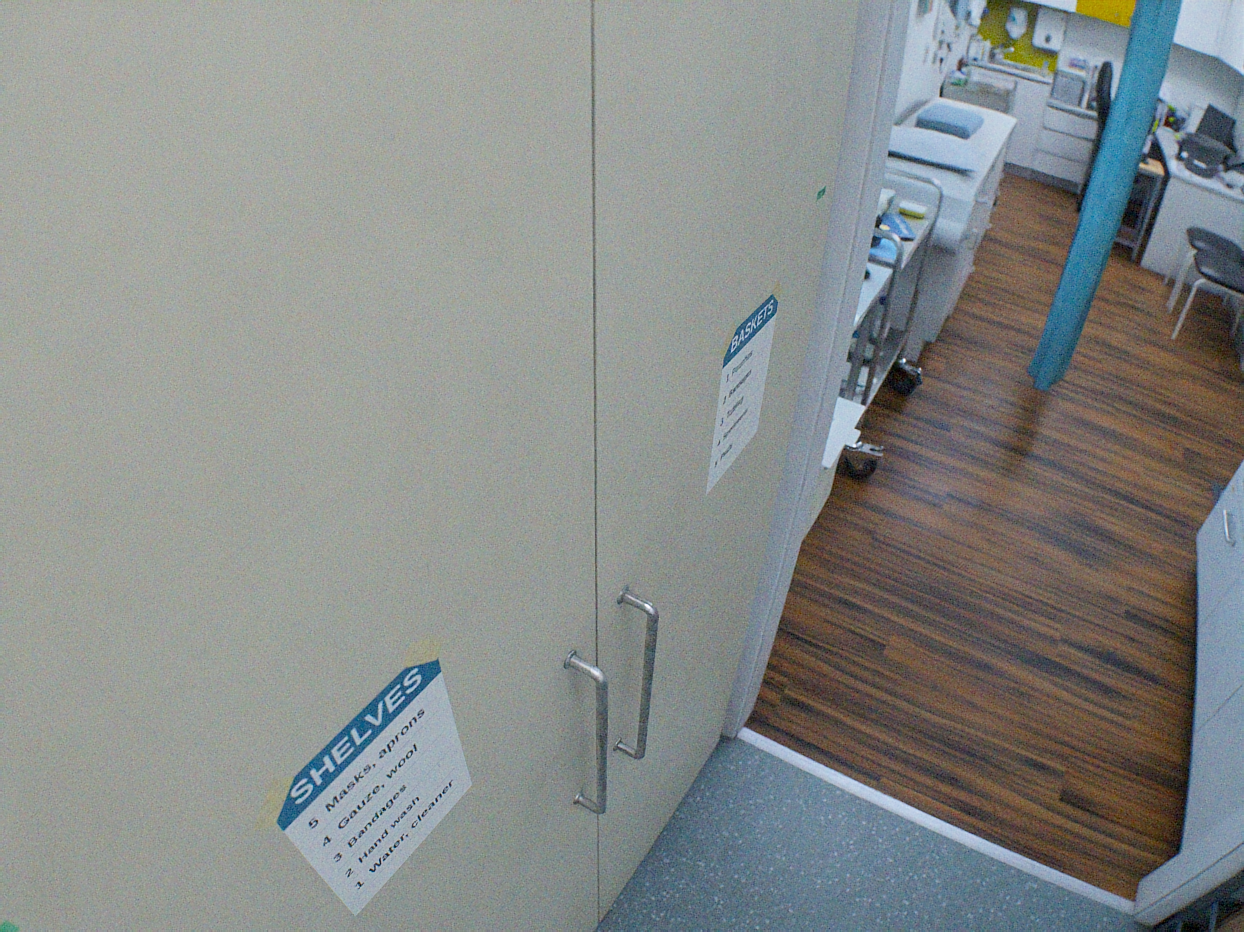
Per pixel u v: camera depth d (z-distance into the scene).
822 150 0.791
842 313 1.088
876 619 2.213
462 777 0.575
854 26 0.743
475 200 0.350
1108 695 1.938
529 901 0.899
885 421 2.977
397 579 0.409
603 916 1.447
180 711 0.297
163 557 0.266
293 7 0.225
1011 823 1.669
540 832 0.817
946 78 4.576
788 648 2.142
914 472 2.735
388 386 0.348
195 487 0.270
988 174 3.063
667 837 1.709
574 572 0.619
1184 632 2.088
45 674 0.230
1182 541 2.410
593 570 0.653
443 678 0.494
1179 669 1.979
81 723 0.250
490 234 0.370
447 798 0.565
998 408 3.054
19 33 0.152
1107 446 2.854
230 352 0.263
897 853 1.642
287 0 0.222
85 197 0.192
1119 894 1.470
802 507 1.380
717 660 1.328
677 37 0.446
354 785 0.440
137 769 0.282
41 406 0.203
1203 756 1.556
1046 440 2.884
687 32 0.454
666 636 0.951
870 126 0.893
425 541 0.420
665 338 0.604
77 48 0.169
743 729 1.937
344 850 0.455
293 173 0.257
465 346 0.387
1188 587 2.236
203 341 0.251
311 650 0.364
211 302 0.248
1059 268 4.223
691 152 0.523
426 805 0.537
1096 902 1.467
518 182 0.372
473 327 0.387
